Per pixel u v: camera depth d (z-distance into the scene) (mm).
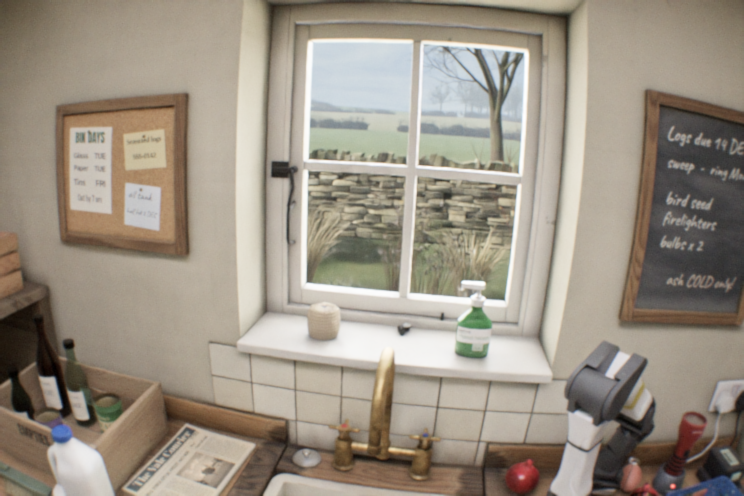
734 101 751
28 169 1082
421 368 975
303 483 975
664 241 844
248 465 1003
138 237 1046
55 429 666
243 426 1107
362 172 1127
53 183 1074
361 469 1023
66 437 659
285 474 1001
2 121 1068
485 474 1000
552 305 1024
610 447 826
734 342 865
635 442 788
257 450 1063
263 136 1107
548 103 994
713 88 757
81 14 953
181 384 1135
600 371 686
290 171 1117
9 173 1100
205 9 905
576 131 900
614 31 778
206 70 937
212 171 986
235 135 959
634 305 886
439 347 1063
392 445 1059
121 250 1075
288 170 1119
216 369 1092
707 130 774
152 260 1064
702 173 796
